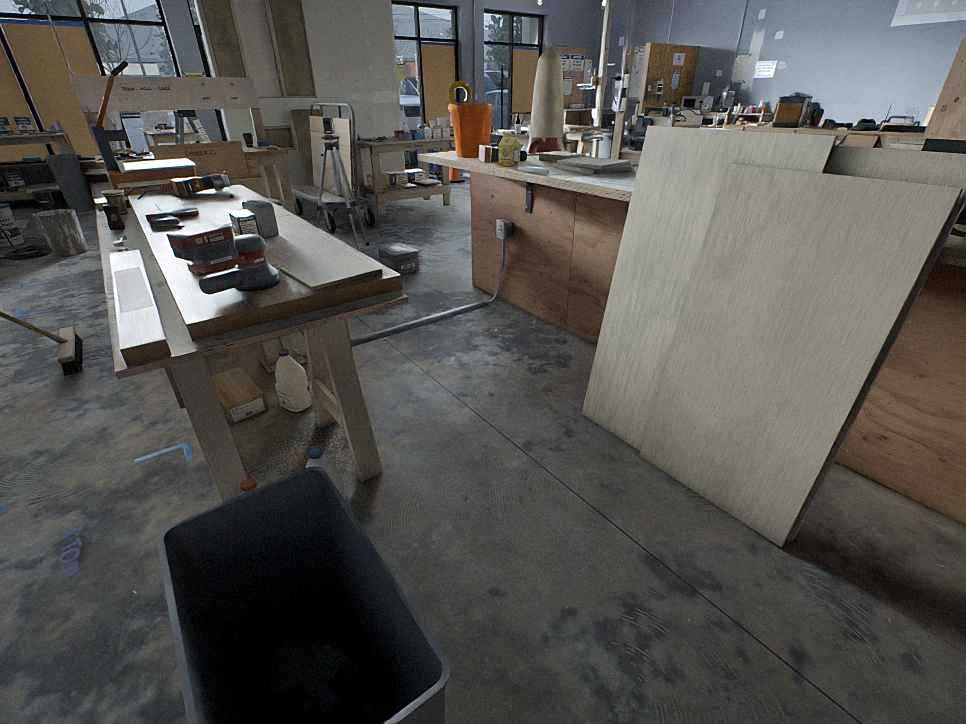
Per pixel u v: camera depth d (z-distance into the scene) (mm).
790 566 1475
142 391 2369
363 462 1784
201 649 748
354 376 1705
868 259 1236
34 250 4531
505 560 1501
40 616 1351
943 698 1153
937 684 1180
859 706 1139
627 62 4129
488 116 2691
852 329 1288
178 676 1209
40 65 6258
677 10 9484
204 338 1138
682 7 9393
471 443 2001
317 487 976
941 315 1484
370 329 2970
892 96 7346
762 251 1435
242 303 1212
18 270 4018
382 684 1024
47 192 5936
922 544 1543
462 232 4999
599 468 1863
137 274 1424
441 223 5347
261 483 1805
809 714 1126
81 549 1549
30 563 1504
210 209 2199
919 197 1140
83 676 1210
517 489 1768
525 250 2989
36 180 6534
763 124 5226
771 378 1473
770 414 1492
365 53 6451
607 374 2015
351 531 863
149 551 1540
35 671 1222
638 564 1485
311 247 1647
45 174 6563
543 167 2364
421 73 9190
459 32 9238
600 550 1531
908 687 1175
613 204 2349
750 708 1137
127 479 1828
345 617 1095
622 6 10368
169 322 1220
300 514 980
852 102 7750
